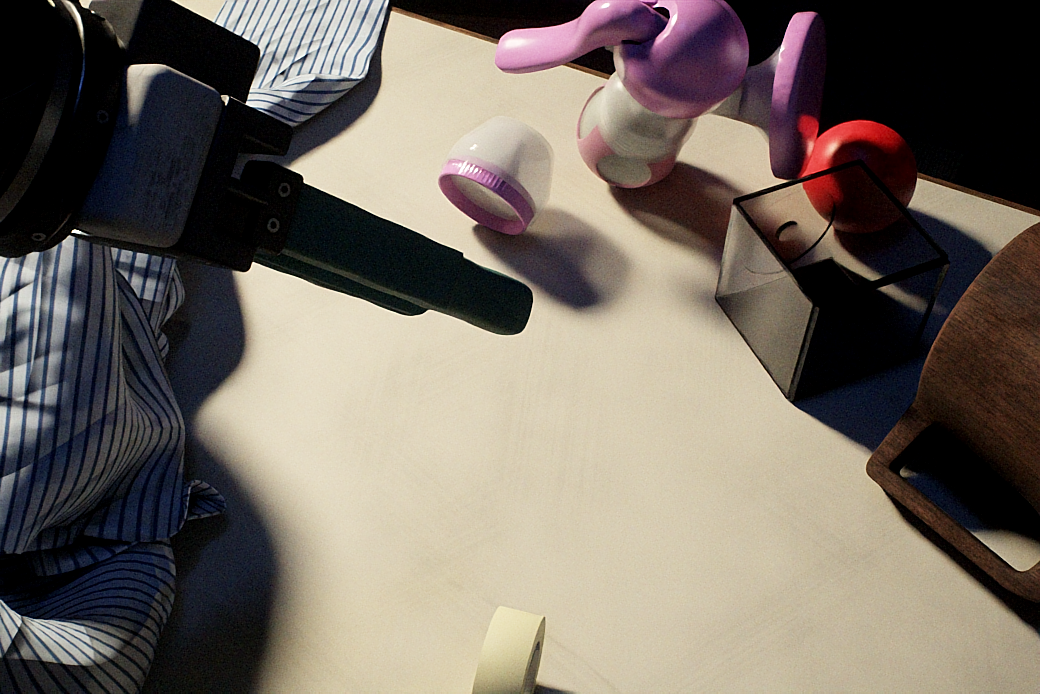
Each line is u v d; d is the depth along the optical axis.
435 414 0.626
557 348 0.653
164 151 0.277
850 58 1.995
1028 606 0.556
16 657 0.465
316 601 0.559
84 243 0.546
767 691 0.531
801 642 0.545
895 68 1.978
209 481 0.600
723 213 0.719
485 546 0.577
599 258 0.696
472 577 0.566
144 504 0.550
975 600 0.558
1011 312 0.525
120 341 0.548
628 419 0.624
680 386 0.637
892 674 0.535
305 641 0.546
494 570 0.568
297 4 0.843
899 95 1.935
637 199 0.726
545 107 0.780
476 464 0.606
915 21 2.029
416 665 0.539
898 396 0.633
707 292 0.679
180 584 0.564
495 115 0.775
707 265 0.692
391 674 0.536
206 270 0.690
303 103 0.754
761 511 0.589
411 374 0.642
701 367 0.645
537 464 0.606
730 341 0.656
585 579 0.565
